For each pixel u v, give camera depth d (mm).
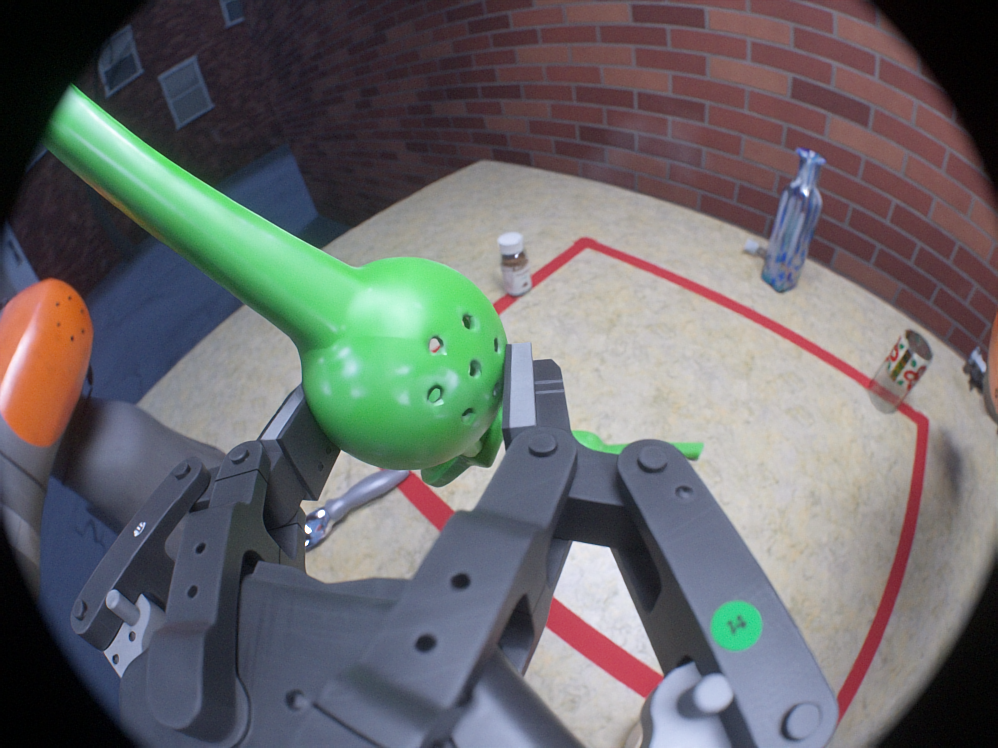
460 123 1381
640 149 973
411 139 1661
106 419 310
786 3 375
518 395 83
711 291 596
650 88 804
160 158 52
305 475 88
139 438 337
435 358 84
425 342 83
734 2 463
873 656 200
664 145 910
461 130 1408
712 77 664
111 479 287
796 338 503
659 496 55
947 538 235
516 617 56
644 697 265
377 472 450
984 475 247
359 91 1626
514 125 1220
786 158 676
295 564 71
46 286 182
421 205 973
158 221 56
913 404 376
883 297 665
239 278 69
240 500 62
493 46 998
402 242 849
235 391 623
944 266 459
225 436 555
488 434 133
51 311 183
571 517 67
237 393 618
